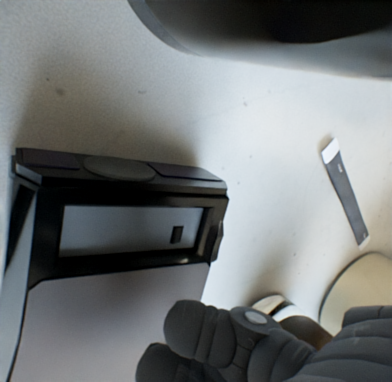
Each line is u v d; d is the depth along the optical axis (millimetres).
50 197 71
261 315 82
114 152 105
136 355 106
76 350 91
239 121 127
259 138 137
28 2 80
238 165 136
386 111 179
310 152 159
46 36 83
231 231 150
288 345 69
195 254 104
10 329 82
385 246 252
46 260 76
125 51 94
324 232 196
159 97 105
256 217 156
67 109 92
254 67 121
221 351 72
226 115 123
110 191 79
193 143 120
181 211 98
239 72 118
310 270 205
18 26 80
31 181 72
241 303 178
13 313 80
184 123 114
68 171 77
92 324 90
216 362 73
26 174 72
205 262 106
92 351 95
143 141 108
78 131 96
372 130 180
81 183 75
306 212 177
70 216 80
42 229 73
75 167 80
